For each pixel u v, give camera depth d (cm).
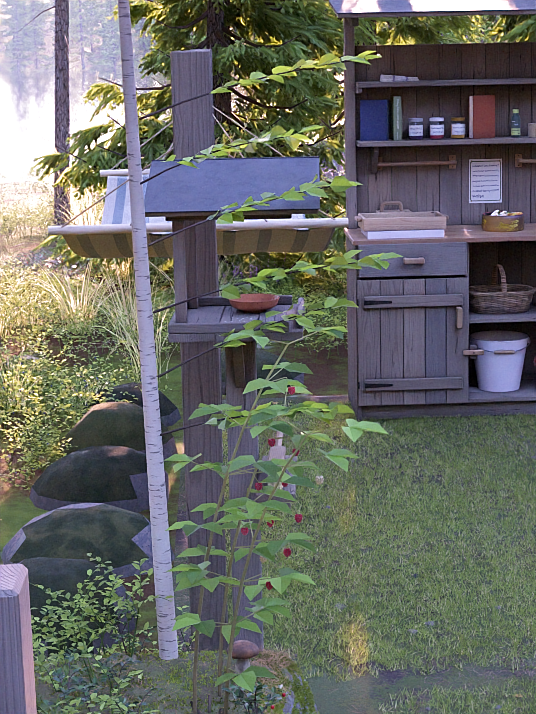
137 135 313.8
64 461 559.6
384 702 386.6
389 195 700.8
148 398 323.3
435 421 669.1
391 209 702.2
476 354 667.2
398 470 597.1
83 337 777.6
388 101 683.5
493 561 488.9
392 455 619.4
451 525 525.9
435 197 701.7
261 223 441.4
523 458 608.8
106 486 546.6
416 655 416.2
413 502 555.1
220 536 403.3
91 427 614.6
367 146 679.0
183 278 343.3
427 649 420.0
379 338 665.8
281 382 280.0
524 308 681.0
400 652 416.9
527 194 702.9
